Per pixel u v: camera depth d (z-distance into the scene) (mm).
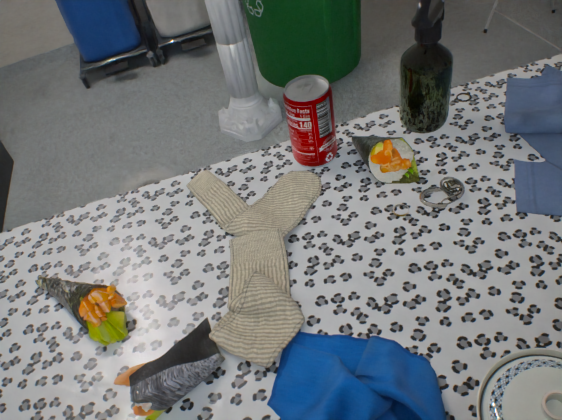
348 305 544
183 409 490
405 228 609
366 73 2568
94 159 2411
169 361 492
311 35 2335
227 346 510
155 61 2967
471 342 492
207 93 2685
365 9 3099
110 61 2893
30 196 2285
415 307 529
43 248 689
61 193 2262
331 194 673
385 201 647
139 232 680
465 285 539
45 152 2529
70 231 705
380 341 501
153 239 666
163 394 466
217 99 2626
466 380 466
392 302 538
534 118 690
